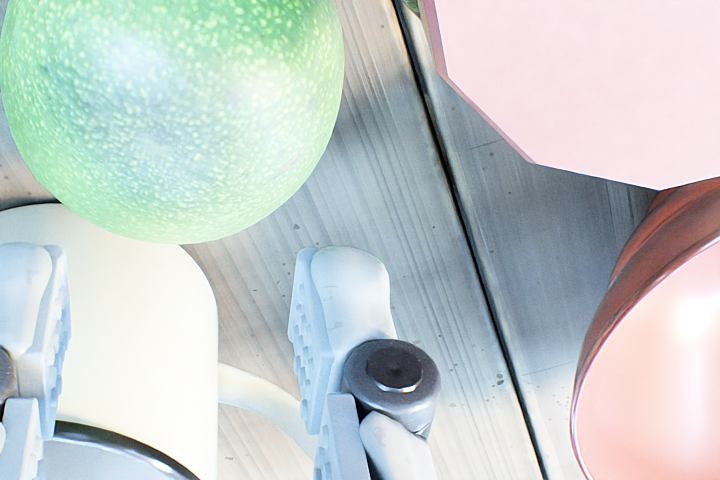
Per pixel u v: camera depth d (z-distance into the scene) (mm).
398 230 282
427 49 246
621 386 273
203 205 173
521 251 291
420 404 129
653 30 120
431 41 120
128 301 242
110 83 157
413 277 294
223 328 299
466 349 315
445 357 317
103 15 155
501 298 302
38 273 137
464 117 259
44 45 162
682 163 133
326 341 136
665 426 283
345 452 123
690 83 125
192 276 271
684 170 134
